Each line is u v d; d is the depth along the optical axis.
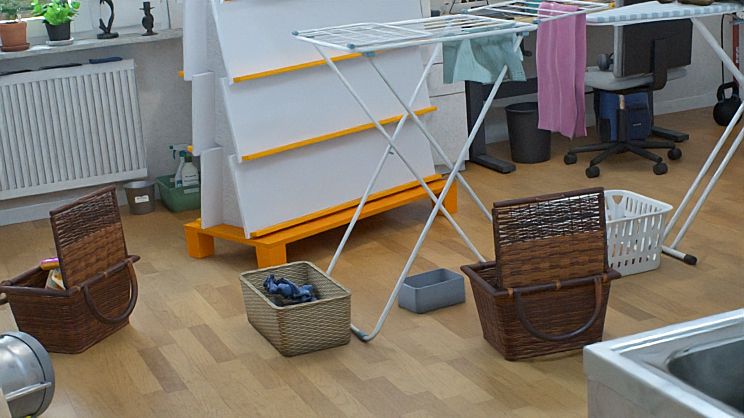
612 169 5.863
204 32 4.732
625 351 1.312
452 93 6.032
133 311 4.392
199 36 4.720
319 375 3.678
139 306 4.441
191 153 6.040
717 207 5.087
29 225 5.715
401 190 5.246
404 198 5.110
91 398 3.647
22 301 4.001
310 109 4.854
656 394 1.205
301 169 4.877
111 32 5.694
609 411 1.294
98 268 4.077
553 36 4.165
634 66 5.507
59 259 3.907
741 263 4.369
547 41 4.214
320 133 4.884
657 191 5.408
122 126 5.777
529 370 3.588
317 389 3.577
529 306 3.616
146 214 5.740
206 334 4.101
